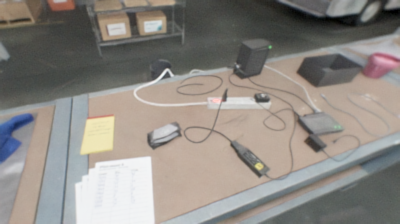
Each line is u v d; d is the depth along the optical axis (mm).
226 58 3101
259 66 1116
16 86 2519
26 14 4066
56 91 2446
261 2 5539
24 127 848
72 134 824
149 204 613
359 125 870
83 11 4840
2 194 633
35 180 671
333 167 715
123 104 966
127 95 1018
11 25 4106
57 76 2695
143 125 863
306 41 3596
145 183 663
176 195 636
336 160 721
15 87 2503
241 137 816
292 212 1409
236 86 1083
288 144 790
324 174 730
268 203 1173
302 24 4250
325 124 833
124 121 880
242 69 1093
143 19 2995
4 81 2600
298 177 686
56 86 2523
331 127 821
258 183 668
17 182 664
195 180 674
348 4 3552
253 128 853
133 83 2582
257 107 941
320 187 1253
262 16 4633
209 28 4047
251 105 931
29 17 4116
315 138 758
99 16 2946
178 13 4765
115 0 2984
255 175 689
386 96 1024
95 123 860
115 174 687
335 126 825
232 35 3783
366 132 840
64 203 634
